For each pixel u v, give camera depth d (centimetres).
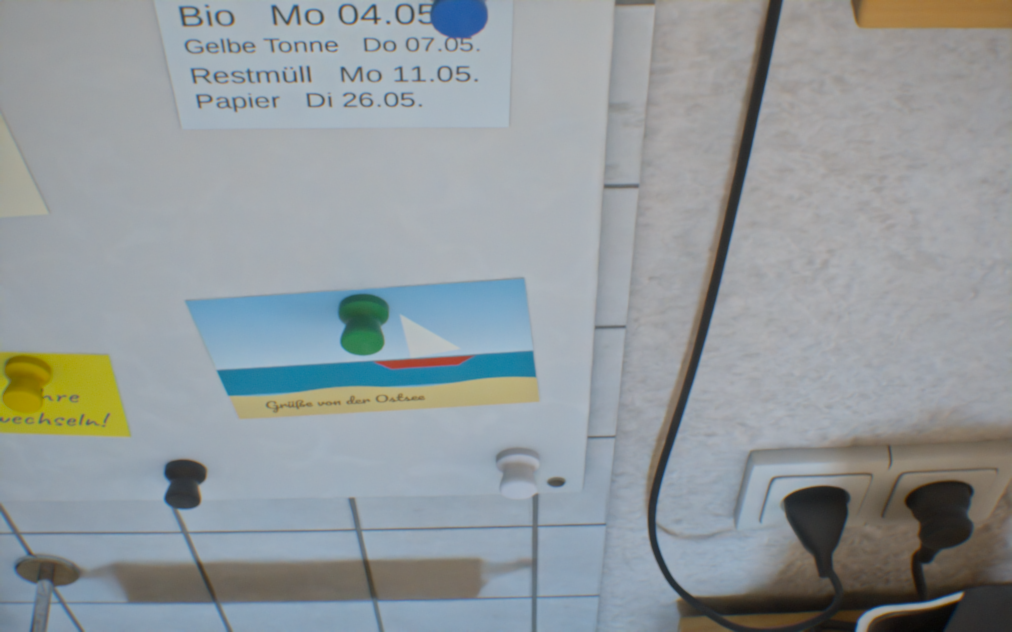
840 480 78.5
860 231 62.4
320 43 50.0
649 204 60.6
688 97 55.4
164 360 66.1
